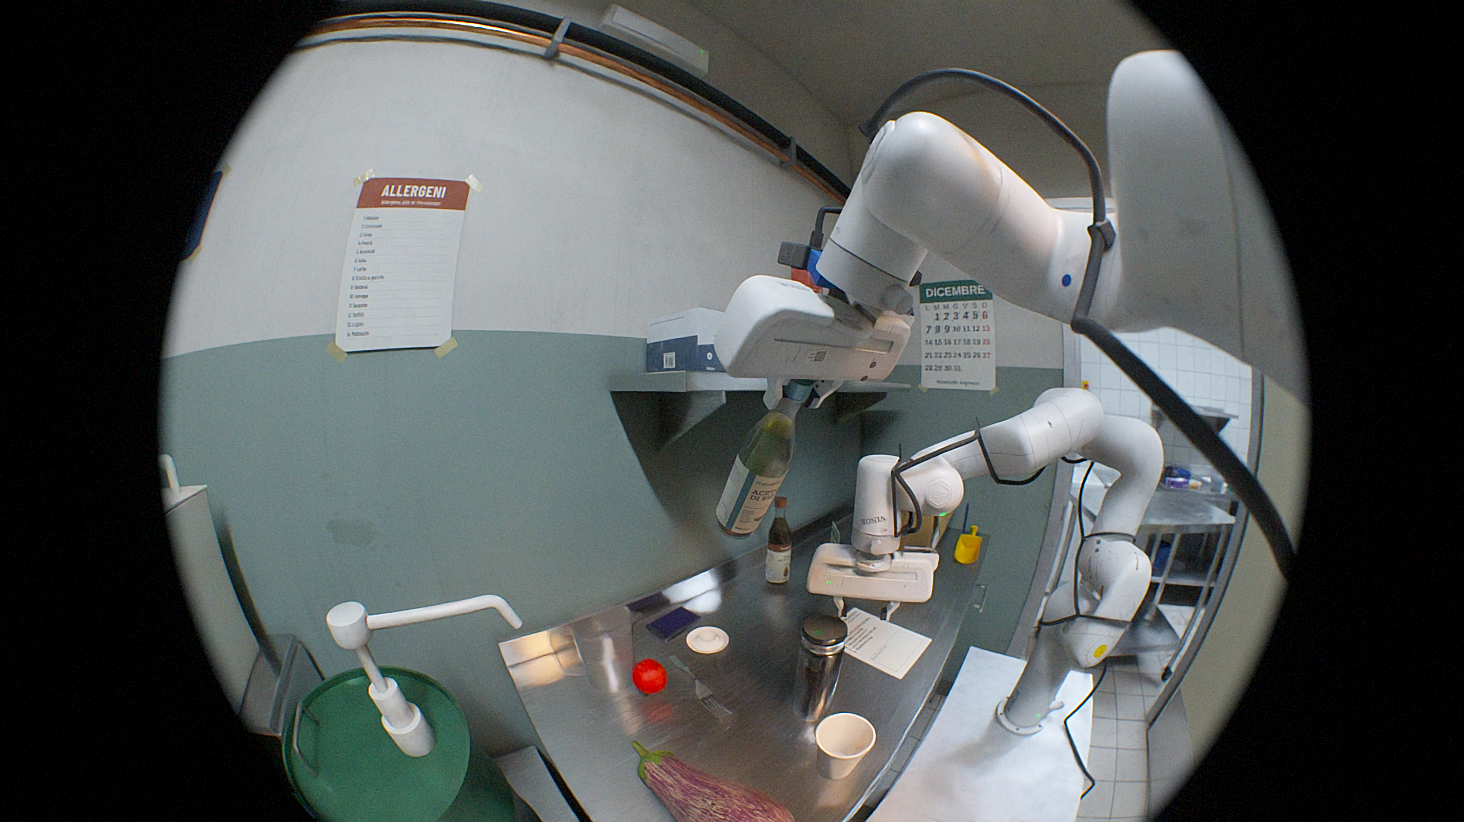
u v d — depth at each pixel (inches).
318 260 9.54
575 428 24.53
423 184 13.69
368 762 3.90
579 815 22.10
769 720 17.15
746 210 35.19
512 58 14.65
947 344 46.54
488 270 18.63
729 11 26.13
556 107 18.94
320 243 9.33
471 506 19.11
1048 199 30.94
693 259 30.86
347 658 10.45
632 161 24.90
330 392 11.68
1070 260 4.77
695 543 33.67
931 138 4.44
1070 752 9.45
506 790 8.44
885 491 17.41
